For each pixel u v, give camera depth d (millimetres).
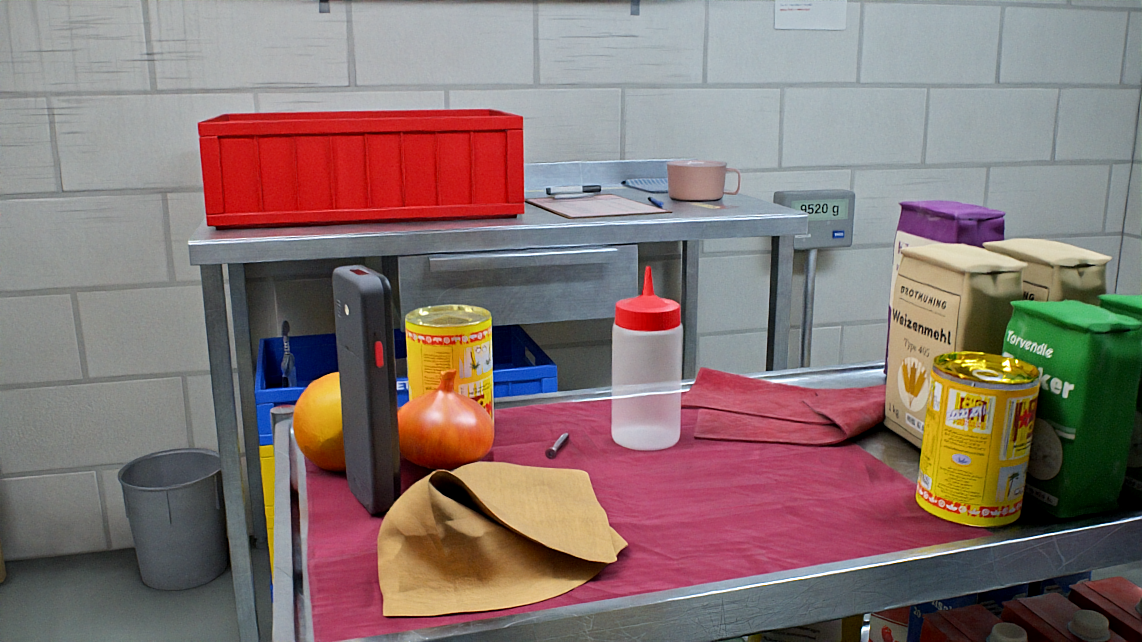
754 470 781
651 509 711
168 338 2331
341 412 729
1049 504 696
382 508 698
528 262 1826
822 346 2803
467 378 815
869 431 865
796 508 711
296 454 818
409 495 609
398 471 694
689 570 624
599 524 657
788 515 701
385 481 691
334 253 1758
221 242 1703
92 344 2288
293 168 1802
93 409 2325
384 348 668
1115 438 676
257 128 1763
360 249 1768
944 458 681
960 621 784
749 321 2723
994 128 2776
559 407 928
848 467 785
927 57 2666
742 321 2718
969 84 2722
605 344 2629
